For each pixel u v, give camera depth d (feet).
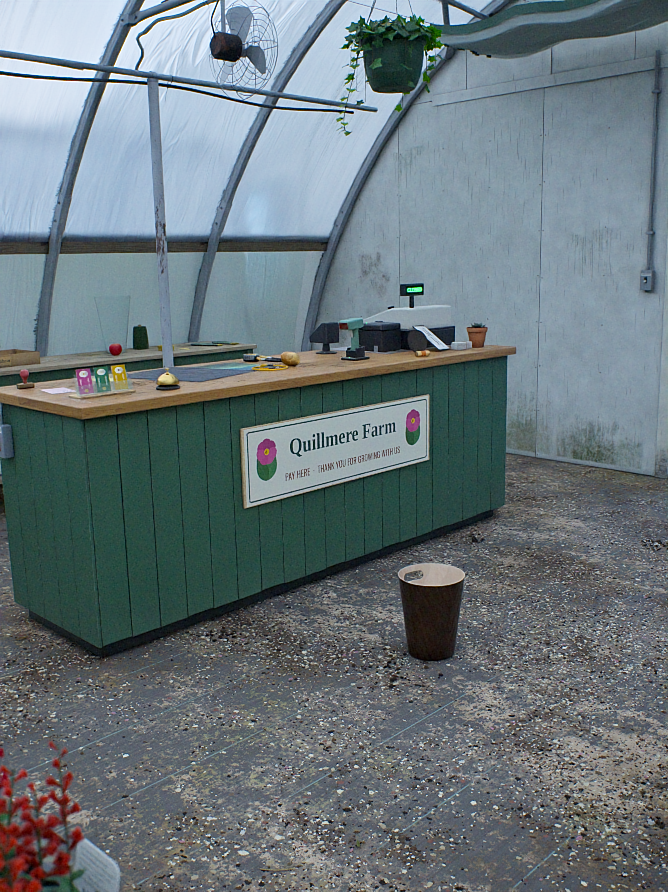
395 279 22.055
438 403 13.715
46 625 11.060
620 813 7.095
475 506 14.791
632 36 16.896
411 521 13.625
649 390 17.835
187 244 20.170
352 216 22.724
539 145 18.675
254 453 11.130
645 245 17.405
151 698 9.184
